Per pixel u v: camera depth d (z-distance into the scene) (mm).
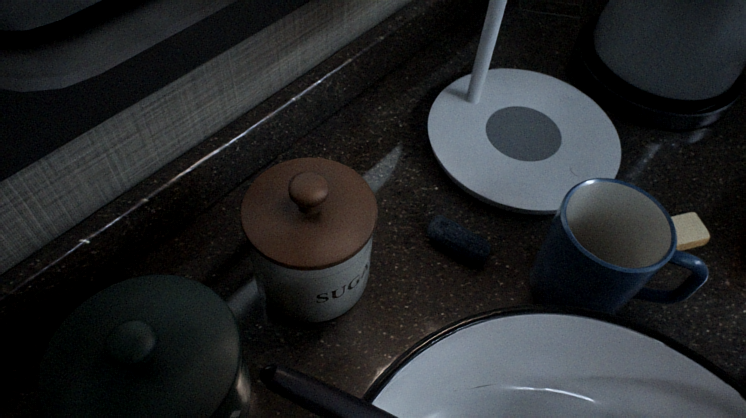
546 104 605
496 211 539
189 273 477
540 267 466
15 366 423
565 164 557
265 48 486
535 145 569
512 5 729
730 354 474
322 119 582
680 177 582
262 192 415
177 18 395
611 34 609
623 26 592
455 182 546
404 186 548
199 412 334
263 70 499
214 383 344
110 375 340
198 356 351
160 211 468
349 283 429
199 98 458
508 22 709
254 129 503
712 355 472
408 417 340
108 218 434
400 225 521
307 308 437
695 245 528
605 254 503
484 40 537
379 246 507
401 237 514
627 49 594
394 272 493
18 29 351
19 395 412
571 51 685
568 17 724
